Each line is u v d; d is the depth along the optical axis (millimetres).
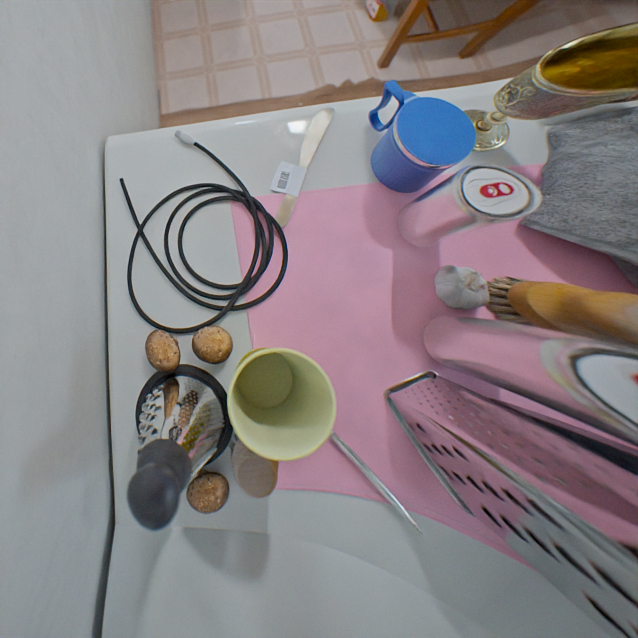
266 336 448
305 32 1627
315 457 396
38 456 293
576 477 271
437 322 393
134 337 478
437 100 401
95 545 381
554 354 283
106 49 735
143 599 367
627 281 411
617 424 275
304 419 337
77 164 478
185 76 1670
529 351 291
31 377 304
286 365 426
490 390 391
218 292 477
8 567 246
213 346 426
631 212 394
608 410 273
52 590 299
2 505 239
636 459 354
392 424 393
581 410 284
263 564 371
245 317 461
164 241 505
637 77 387
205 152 535
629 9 1413
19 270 307
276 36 1648
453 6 1536
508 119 476
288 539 381
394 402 387
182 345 465
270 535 384
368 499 381
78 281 434
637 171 410
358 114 518
